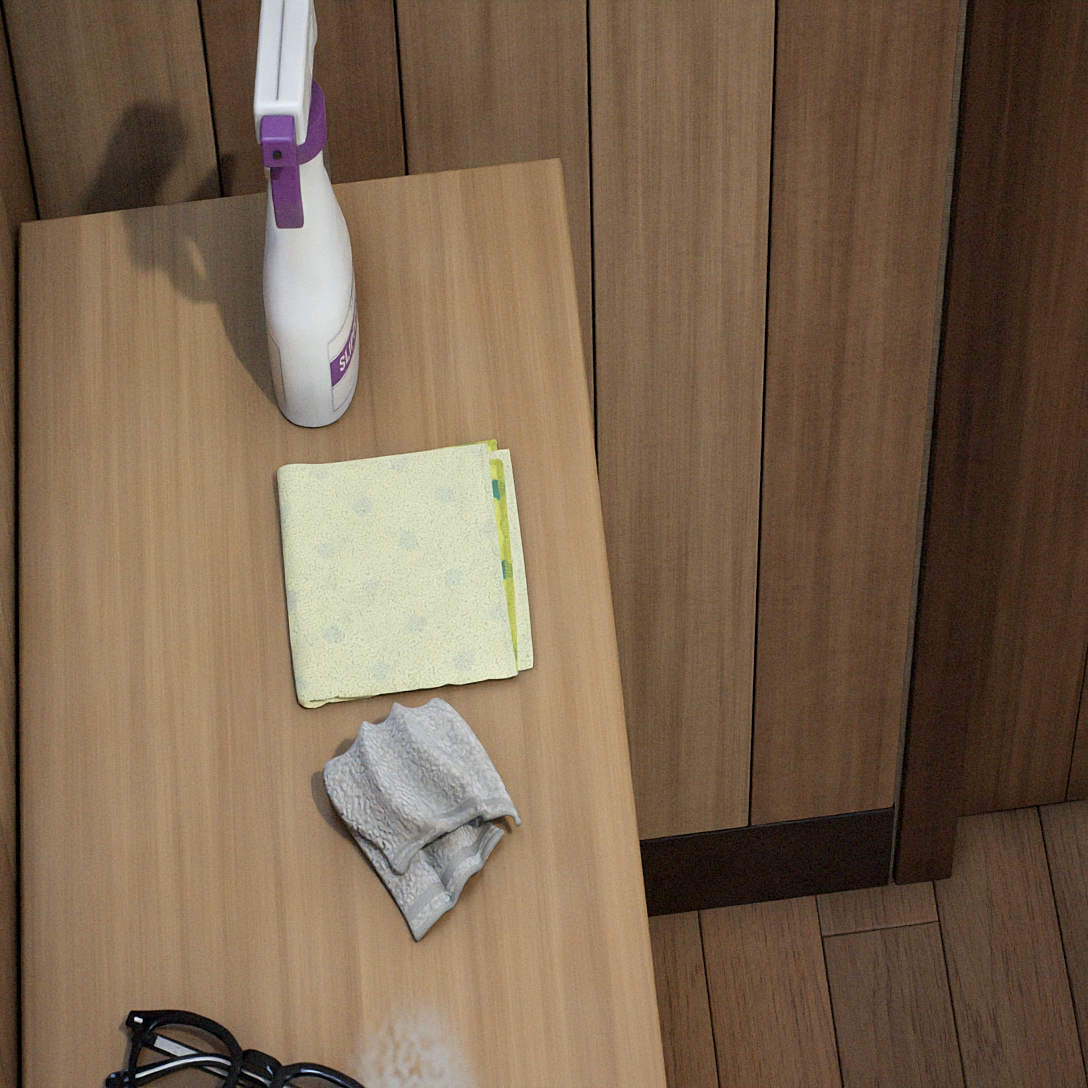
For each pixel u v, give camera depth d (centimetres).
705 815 235.6
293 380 165.9
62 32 178.5
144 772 158.1
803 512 213.7
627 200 192.3
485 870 154.9
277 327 163.8
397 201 175.9
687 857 238.9
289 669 160.9
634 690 224.6
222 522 165.5
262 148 151.5
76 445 168.2
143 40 179.6
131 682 160.8
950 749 233.3
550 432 167.8
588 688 159.9
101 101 182.3
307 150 157.9
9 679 159.6
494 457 166.6
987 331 203.4
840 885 243.7
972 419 209.0
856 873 242.8
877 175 193.2
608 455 207.6
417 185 176.5
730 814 235.9
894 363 204.7
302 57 153.6
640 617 219.2
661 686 224.6
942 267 200.4
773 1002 239.9
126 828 156.6
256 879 155.0
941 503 214.4
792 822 237.5
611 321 199.2
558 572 163.4
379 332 171.4
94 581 163.9
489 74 184.3
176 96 182.7
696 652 222.5
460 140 187.5
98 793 157.6
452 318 171.8
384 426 168.3
